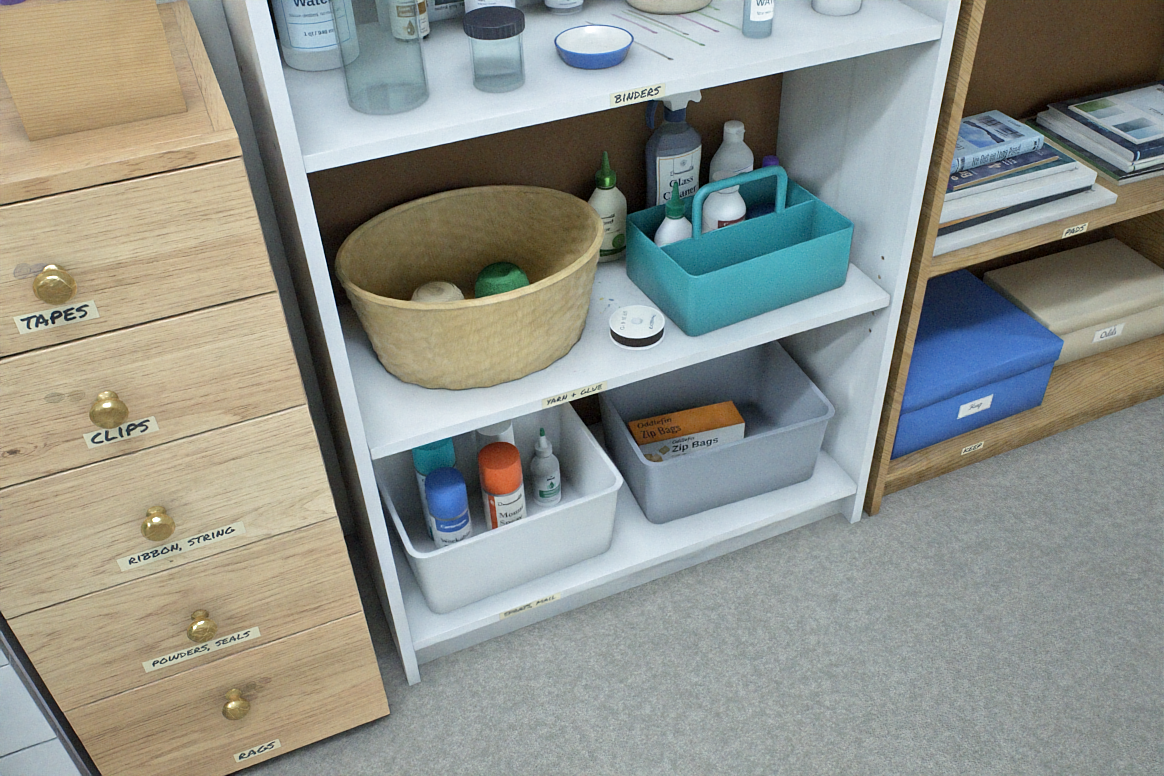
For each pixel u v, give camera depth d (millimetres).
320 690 1378
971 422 1796
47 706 1229
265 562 1208
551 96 1099
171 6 1178
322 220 1415
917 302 1502
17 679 1161
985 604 1630
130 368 995
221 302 994
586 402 1818
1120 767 1409
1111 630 1584
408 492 1663
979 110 1790
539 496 1680
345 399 1193
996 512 1781
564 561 1580
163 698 1270
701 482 1622
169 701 1277
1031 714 1476
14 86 882
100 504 1071
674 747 1453
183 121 936
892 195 1411
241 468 1116
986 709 1485
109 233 912
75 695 1210
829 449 1770
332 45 1157
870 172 1443
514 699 1521
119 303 953
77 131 923
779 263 1403
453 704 1518
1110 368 1933
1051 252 2099
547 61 1174
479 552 1475
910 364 1729
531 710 1506
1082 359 1956
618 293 1501
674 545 1625
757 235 1487
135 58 908
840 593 1655
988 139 1573
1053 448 1900
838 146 1498
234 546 1176
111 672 1211
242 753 1389
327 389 1390
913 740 1450
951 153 1355
